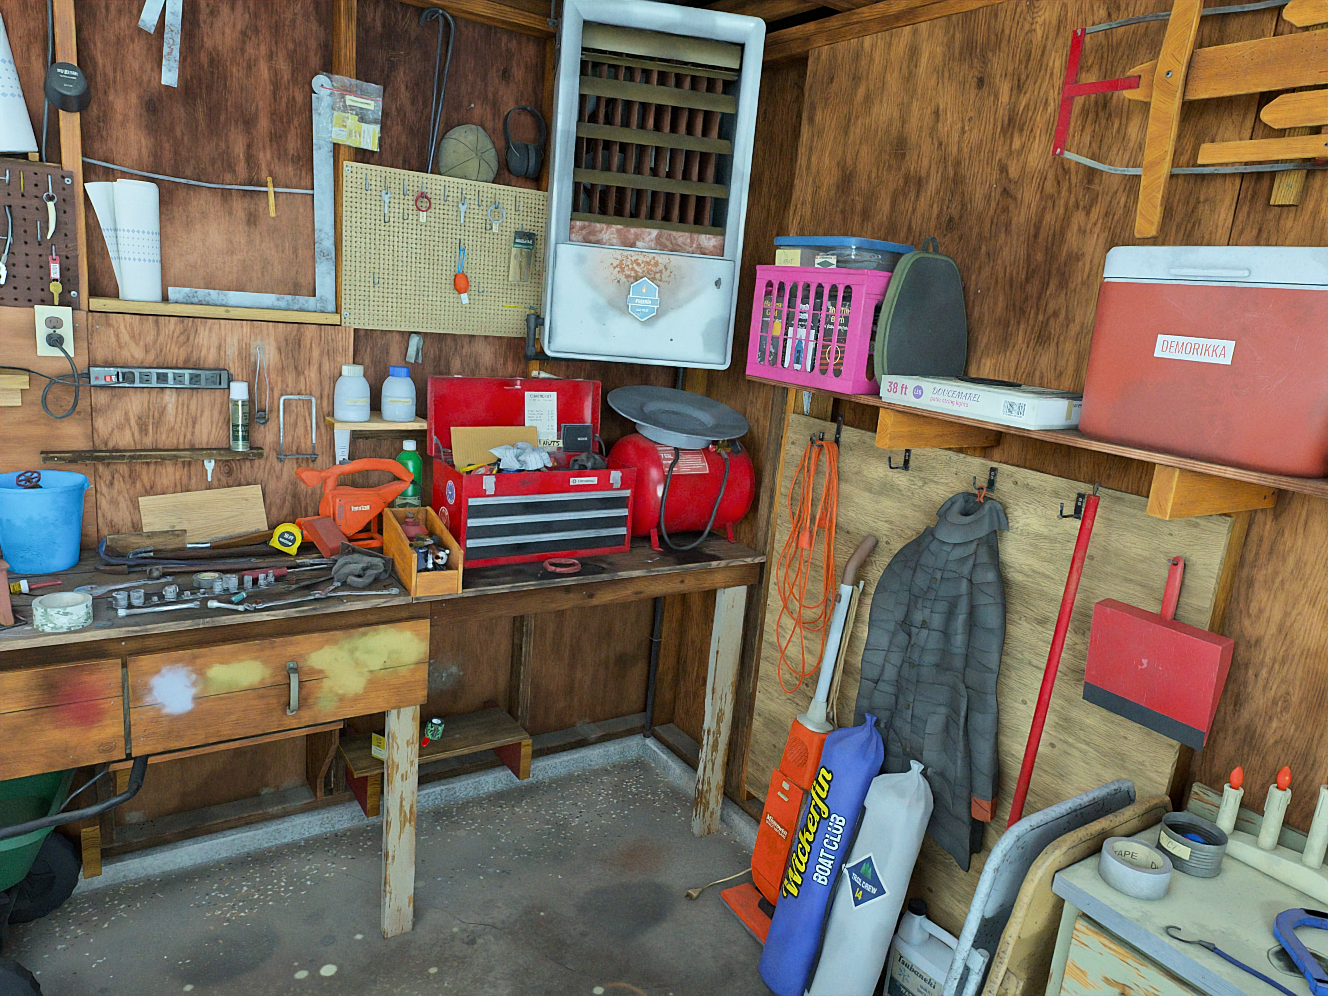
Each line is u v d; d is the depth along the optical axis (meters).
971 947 1.595
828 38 2.456
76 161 2.048
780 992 2.180
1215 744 1.797
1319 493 1.275
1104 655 1.812
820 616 2.526
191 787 2.602
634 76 2.394
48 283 2.066
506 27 2.575
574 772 3.195
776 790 2.450
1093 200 1.850
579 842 2.796
